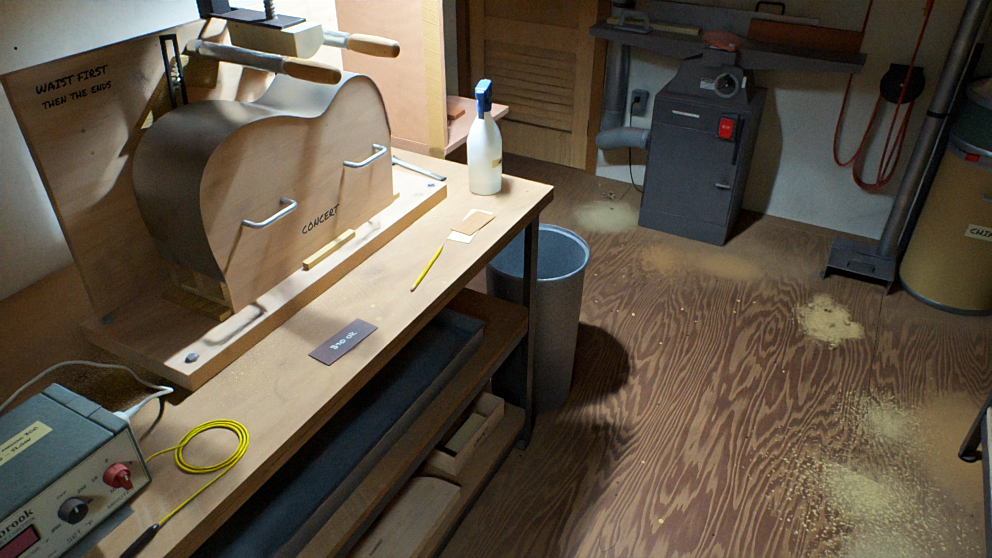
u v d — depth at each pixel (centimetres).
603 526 189.6
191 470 94.3
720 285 285.0
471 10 357.5
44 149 100.9
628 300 276.2
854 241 298.8
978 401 229.7
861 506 195.0
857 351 250.7
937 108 252.4
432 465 189.3
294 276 127.4
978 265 256.2
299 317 123.1
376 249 141.0
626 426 220.2
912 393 232.8
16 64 119.7
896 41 273.9
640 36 287.1
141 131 113.9
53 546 81.9
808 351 250.6
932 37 267.6
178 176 105.5
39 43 122.0
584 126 359.3
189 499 90.3
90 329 114.5
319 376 110.4
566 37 339.9
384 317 123.1
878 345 253.5
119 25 133.9
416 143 182.4
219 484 92.8
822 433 217.9
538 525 189.8
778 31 273.9
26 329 120.1
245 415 103.3
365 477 138.1
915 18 267.2
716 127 284.1
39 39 121.9
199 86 119.5
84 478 83.1
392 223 143.7
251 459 96.3
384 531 167.9
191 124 109.2
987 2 231.2
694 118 286.6
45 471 80.1
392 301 127.1
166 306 119.7
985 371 241.9
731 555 182.3
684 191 304.9
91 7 128.3
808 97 299.8
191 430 100.3
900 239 306.3
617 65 321.8
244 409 104.3
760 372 241.3
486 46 364.7
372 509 134.6
